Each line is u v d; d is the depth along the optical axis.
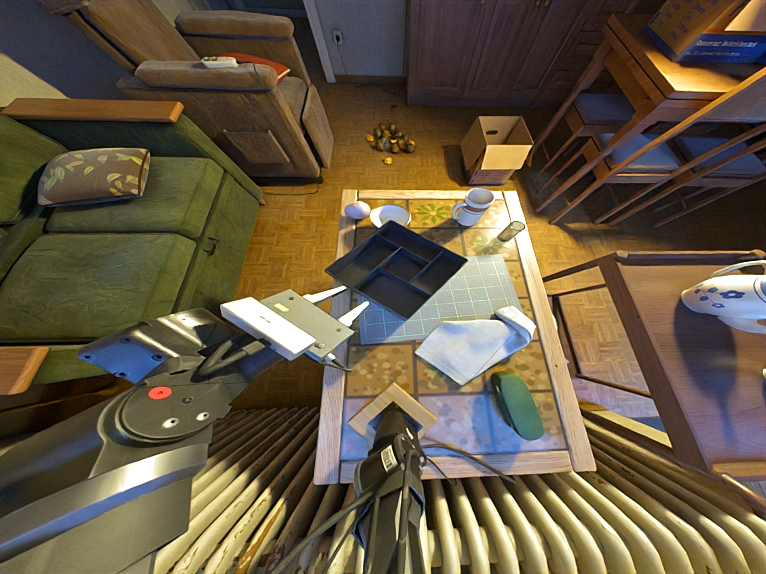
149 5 0.809
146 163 0.798
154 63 0.765
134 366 0.120
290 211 1.319
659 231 1.365
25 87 0.848
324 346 0.207
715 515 0.327
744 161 0.957
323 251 1.225
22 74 0.841
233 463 0.491
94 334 0.613
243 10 2.107
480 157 1.217
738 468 0.323
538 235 1.320
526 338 0.397
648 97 0.731
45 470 0.075
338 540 0.295
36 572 0.056
